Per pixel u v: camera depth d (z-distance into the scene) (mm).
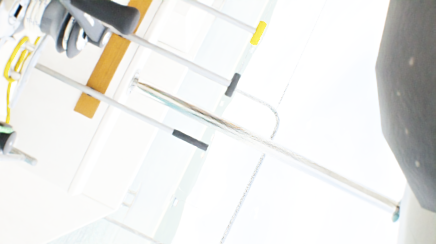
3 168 2898
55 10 971
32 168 2029
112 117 2087
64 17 949
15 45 1115
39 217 2883
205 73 2041
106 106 2059
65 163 2037
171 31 2639
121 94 2067
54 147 2038
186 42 2765
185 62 2038
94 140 2048
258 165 3043
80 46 1002
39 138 2038
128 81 2073
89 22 894
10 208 2875
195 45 3124
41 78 2053
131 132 2955
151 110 2969
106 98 1998
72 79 2003
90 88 2002
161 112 2971
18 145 2031
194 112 2121
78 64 2064
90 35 949
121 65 2072
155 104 2973
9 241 2854
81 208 2907
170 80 2987
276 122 3073
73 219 2896
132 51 2078
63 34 972
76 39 981
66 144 2042
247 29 2061
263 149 2130
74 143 2044
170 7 2170
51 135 2041
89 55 2069
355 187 2133
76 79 2060
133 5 2076
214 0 3064
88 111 2040
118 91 2065
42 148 2036
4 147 1082
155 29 2093
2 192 2882
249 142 2129
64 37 973
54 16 970
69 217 2896
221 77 2042
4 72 1113
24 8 666
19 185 2894
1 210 2870
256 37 2056
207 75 2043
